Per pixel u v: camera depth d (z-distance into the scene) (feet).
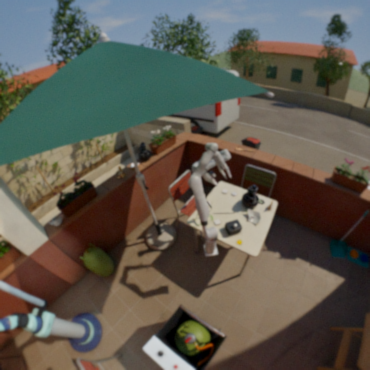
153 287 5.982
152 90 1.740
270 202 5.921
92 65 2.075
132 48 2.380
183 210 7.277
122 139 14.788
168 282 6.138
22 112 1.366
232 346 4.063
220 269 6.424
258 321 4.600
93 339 4.124
